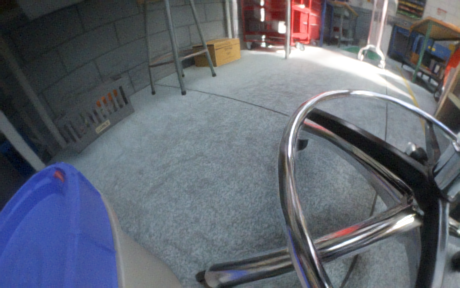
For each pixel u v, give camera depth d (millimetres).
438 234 103
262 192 415
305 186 421
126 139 602
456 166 104
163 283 203
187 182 442
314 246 106
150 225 363
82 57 528
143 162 502
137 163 501
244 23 1308
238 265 200
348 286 263
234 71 1022
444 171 123
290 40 1233
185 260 314
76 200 91
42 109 439
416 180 165
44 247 83
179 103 752
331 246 179
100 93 553
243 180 439
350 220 355
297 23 1389
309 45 2025
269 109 655
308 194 406
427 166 162
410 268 158
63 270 52
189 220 373
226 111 659
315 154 489
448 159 116
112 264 98
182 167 477
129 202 405
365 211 365
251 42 1512
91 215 101
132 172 476
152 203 402
